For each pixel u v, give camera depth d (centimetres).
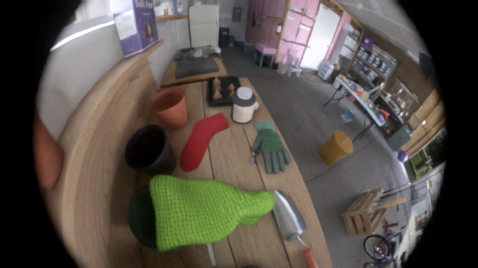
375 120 106.4
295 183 33.6
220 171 34.4
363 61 213.5
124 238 13.2
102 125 16.9
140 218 16.7
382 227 66.0
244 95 36.7
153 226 18.9
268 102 199.4
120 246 10.6
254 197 20.3
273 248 22.1
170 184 20.4
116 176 19.5
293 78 277.5
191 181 26.0
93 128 8.7
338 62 285.3
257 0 233.5
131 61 19.0
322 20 173.1
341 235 79.1
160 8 29.2
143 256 15.2
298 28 197.5
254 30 325.4
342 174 128.7
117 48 19.4
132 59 20.1
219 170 34.5
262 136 41.7
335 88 298.6
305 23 186.3
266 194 21.3
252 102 38.4
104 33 11.1
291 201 28.1
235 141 41.0
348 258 56.4
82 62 7.8
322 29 196.8
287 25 192.6
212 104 48.4
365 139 177.9
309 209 28.6
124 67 16.9
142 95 38.5
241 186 32.3
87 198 8.4
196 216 18.4
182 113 38.0
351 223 76.6
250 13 306.2
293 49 251.6
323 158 139.6
